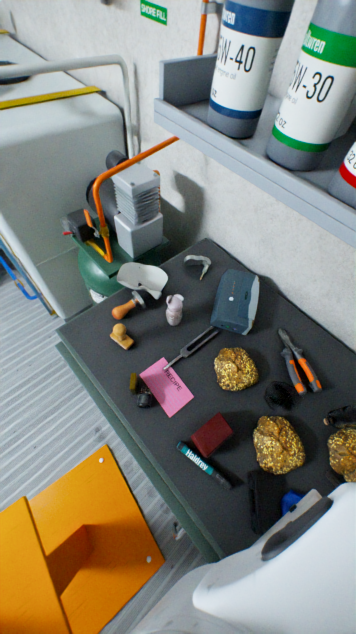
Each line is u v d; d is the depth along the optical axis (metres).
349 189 0.293
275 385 0.618
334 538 0.072
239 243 0.822
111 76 0.838
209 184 0.778
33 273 1.039
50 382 1.312
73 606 0.892
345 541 0.071
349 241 0.299
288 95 0.306
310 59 0.267
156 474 0.529
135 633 0.069
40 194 0.837
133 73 0.760
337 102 0.283
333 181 0.316
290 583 0.068
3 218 0.808
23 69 0.575
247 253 0.820
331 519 0.074
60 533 0.992
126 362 0.611
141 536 1.012
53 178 0.833
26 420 1.206
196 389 0.593
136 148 0.950
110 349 0.625
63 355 0.648
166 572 0.975
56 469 1.114
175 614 0.070
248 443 0.541
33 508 1.024
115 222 0.788
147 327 0.669
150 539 1.010
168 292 0.740
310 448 0.548
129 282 0.699
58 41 0.945
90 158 0.875
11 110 0.741
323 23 0.246
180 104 0.432
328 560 0.069
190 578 0.093
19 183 0.771
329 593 0.065
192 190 0.849
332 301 0.682
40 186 0.820
